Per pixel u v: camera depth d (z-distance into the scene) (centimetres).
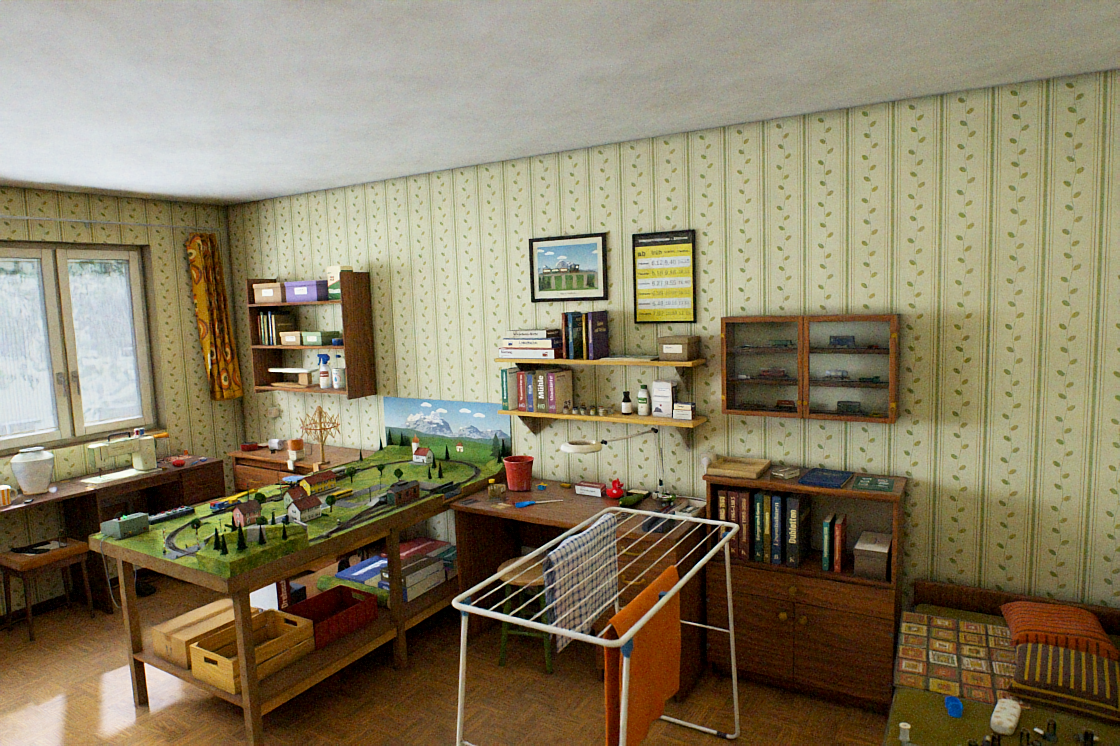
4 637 381.6
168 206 476.8
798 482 293.8
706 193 328.2
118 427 461.8
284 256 485.4
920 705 219.8
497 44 206.0
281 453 460.6
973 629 265.8
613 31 198.9
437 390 426.6
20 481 386.4
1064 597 271.7
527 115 289.0
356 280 436.0
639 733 194.5
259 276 501.6
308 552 281.0
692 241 332.6
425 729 290.0
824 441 313.0
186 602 423.0
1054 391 266.4
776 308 317.5
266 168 378.7
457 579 383.5
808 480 291.9
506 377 376.5
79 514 410.6
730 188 322.2
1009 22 199.0
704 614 326.1
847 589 285.1
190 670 294.4
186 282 489.5
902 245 288.2
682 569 300.1
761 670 307.9
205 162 356.0
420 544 417.3
